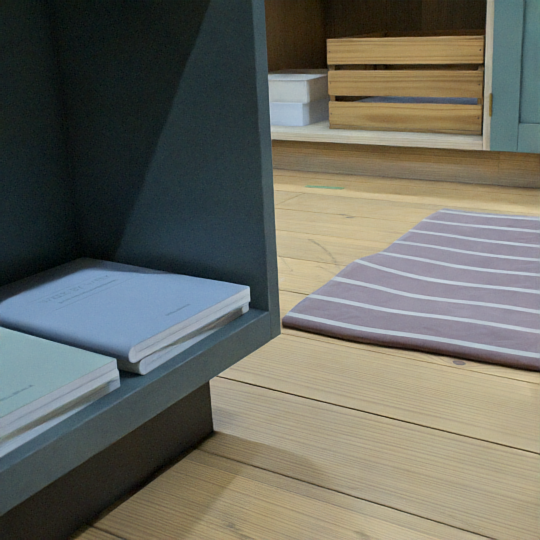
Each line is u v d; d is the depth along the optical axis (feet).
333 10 8.073
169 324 2.172
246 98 2.314
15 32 2.524
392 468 2.358
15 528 1.970
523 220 4.645
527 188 5.524
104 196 2.726
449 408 2.676
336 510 2.178
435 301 3.542
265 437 2.562
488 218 4.724
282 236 4.714
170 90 2.450
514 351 2.986
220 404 2.787
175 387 2.149
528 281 3.727
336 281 3.795
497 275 3.826
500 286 3.683
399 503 2.195
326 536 2.075
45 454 1.794
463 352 3.015
